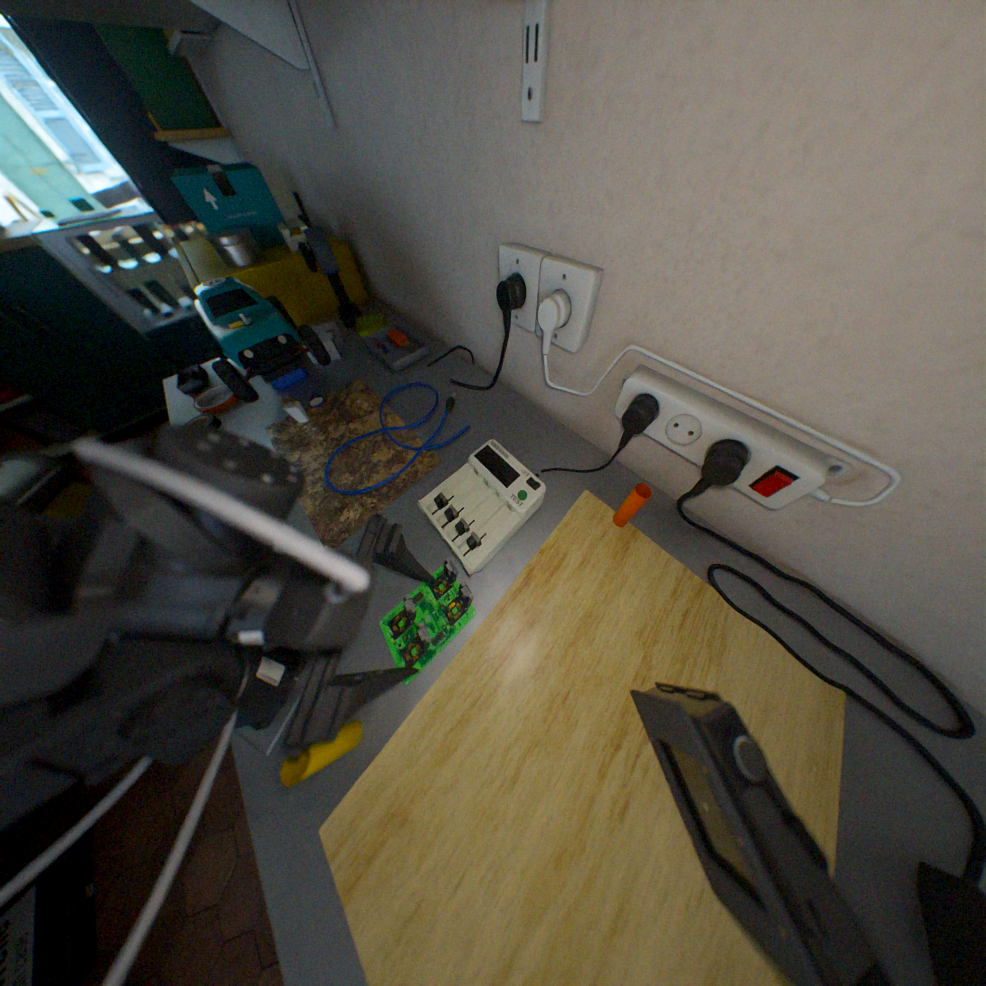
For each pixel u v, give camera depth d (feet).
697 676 0.788
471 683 0.783
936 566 0.672
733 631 0.856
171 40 2.088
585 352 1.133
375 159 1.414
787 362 0.679
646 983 0.499
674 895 0.560
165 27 1.768
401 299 2.141
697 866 0.582
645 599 0.916
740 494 0.971
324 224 2.441
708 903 0.553
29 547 0.304
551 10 0.628
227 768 2.692
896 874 0.571
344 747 0.641
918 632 0.781
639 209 0.729
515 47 0.720
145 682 0.405
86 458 0.307
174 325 5.144
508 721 0.733
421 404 1.548
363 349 1.923
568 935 0.533
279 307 1.738
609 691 0.770
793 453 0.710
